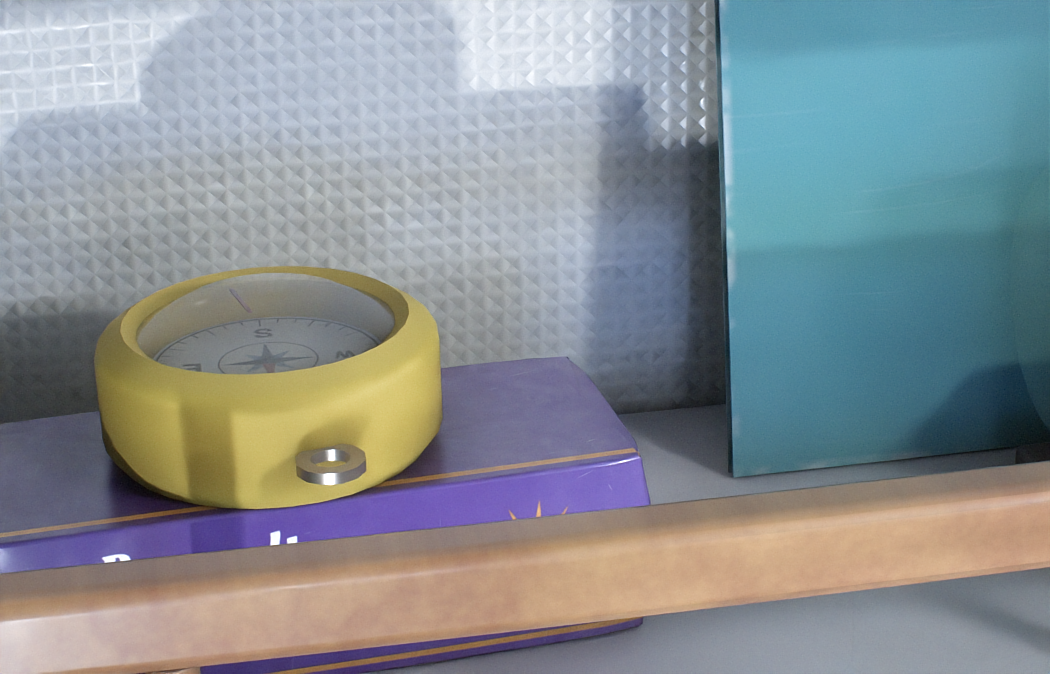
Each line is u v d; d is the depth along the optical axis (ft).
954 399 1.794
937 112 1.732
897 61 1.716
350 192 1.792
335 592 1.242
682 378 1.911
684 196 1.847
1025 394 1.804
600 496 1.507
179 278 1.792
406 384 1.458
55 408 1.814
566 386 1.619
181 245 1.782
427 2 1.744
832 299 1.754
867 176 1.734
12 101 1.712
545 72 1.784
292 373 1.421
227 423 1.412
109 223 1.764
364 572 1.243
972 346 1.785
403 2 1.740
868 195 1.738
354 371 1.434
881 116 1.725
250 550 1.258
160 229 1.773
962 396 1.794
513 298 1.853
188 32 1.717
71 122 1.727
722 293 1.887
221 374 1.420
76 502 1.462
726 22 1.684
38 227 1.754
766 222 1.728
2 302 1.772
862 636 1.543
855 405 1.779
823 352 1.763
